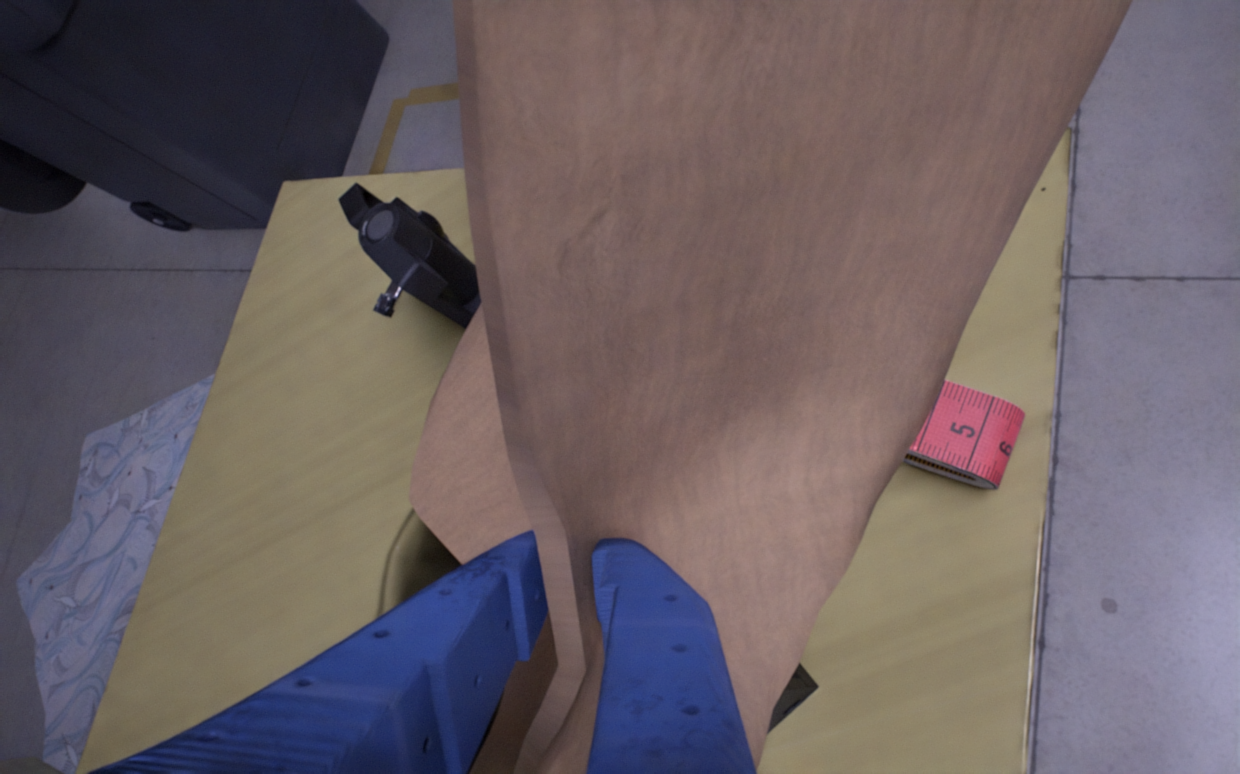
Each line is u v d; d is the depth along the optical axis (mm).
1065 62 114
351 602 230
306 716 73
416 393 245
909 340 130
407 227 202
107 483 1554
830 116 98
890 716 161
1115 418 849
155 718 248
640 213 90
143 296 1728
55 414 1728
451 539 198
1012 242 182
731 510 131
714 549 131
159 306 1688
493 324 85
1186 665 756
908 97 102
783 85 91
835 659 169
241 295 1576
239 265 1611
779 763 167
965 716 156
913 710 160
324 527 244
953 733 156
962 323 141
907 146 107
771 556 130
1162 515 803
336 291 277
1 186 1593
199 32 1273
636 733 70
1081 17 112
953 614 163
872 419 134
